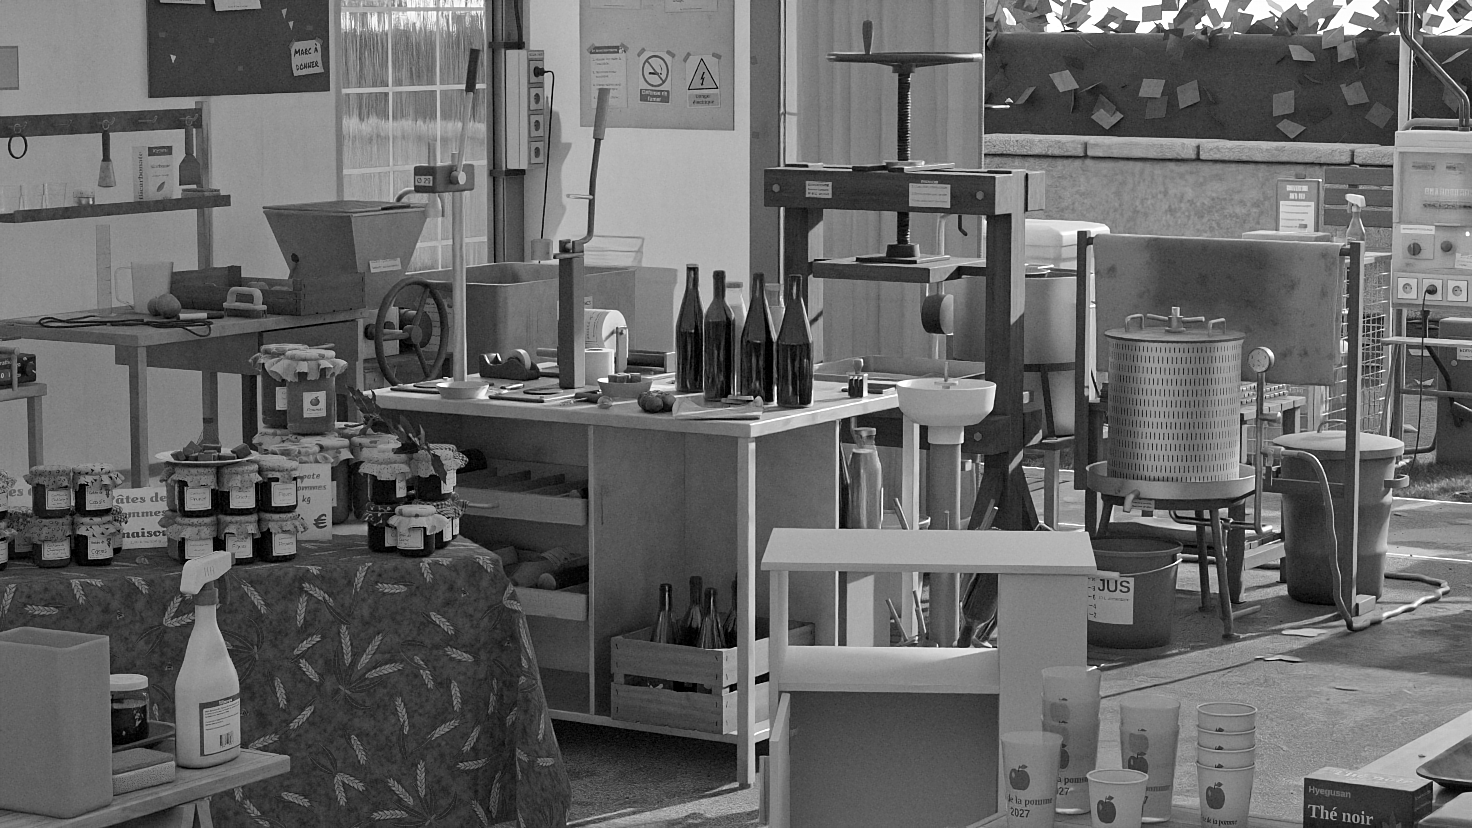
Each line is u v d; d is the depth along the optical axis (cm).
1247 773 394.2
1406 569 1028.8
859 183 944.5
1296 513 967.8
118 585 568.2
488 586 592.3
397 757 589.2
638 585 774.2
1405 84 1240.6
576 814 718.5
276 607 578.7
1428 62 1227.5
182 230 1019.3
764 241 1104.3
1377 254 1248.2
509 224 1153.3
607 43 1133.7
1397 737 793.7
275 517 582.7
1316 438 966.1
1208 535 973.7
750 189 1105.1
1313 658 889.3
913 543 619.1
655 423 743.3
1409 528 1108.9
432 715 590.7
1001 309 936.9
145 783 417.1
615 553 765.1
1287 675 866.9
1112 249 973.9
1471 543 1078.2
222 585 433.0
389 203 1036.1
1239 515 967.5
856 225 1085.8
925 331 1080.8
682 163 1125.4
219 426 1040.1
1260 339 953.1
